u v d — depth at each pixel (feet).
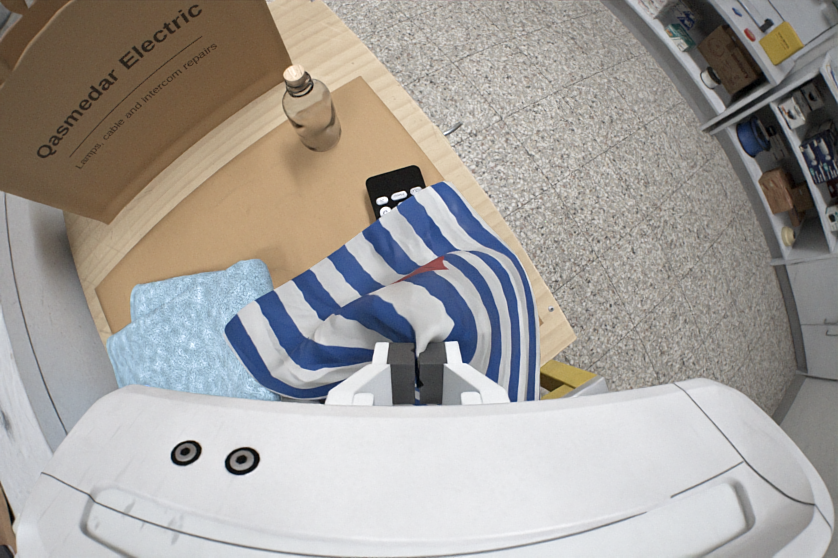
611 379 3.593
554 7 3.821
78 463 0.172
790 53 1.590
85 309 1.019
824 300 2.608
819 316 2.783
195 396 0.274
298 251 0.986
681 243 3.678
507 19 3.790
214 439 0.226
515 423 0.243
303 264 0.985
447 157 1.004
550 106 3.730
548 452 0.213
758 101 2.668
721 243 3.691
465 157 3.683
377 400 0.367
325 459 0.217
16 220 0.745
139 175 0.935
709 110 3.463
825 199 2.298
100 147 0.702
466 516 0.173
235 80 0.879
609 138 3.724
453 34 3.763
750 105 2.913
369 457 0.219
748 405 0.196
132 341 0.870
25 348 0.636
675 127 3.758
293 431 0.241
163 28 0.540
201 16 0.585
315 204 0.993
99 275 0.977
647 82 3.785
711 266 3.672
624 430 0.219
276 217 0.990
